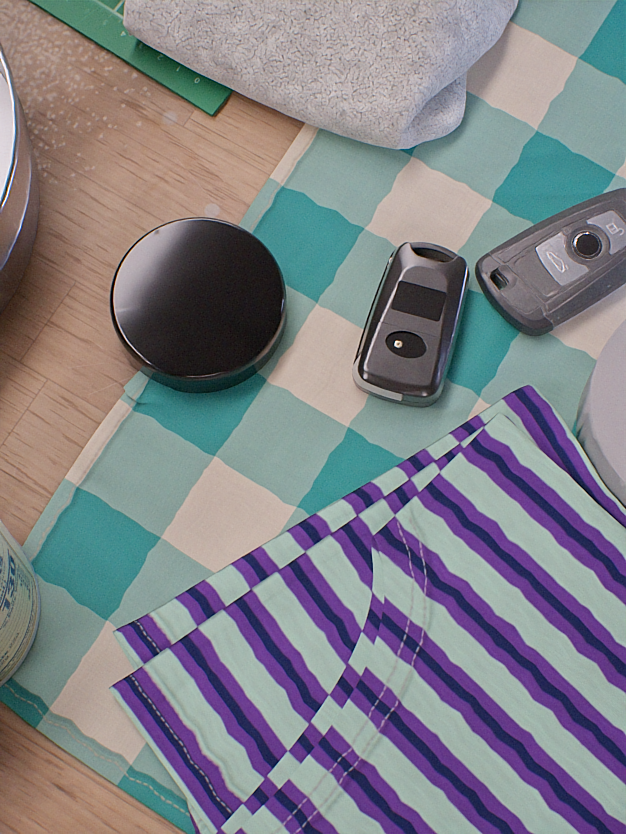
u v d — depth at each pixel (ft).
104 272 2.386
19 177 2.256
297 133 2.454
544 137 2.451
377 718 2.169
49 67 2.484
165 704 2.184
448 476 2.257
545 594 2.219
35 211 2.389
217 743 2.165
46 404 2.327
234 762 2.156
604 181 2.430
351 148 2.443
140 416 2.316
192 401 2.325
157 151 2.444
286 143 2.449
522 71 2.483
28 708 2.197
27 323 2.363
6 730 2.193
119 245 2.399
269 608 2.220
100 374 2.341
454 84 2.450
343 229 2.405
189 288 2.313
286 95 2.404
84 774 2.177
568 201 2.420
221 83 2.433
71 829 2.156
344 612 2.220
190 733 2.171
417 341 2.303
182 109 2.464
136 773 2.173
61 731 2.189
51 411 2.324
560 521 2.233
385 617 2.209
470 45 2.394
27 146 2.323
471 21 2.380
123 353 2.350
